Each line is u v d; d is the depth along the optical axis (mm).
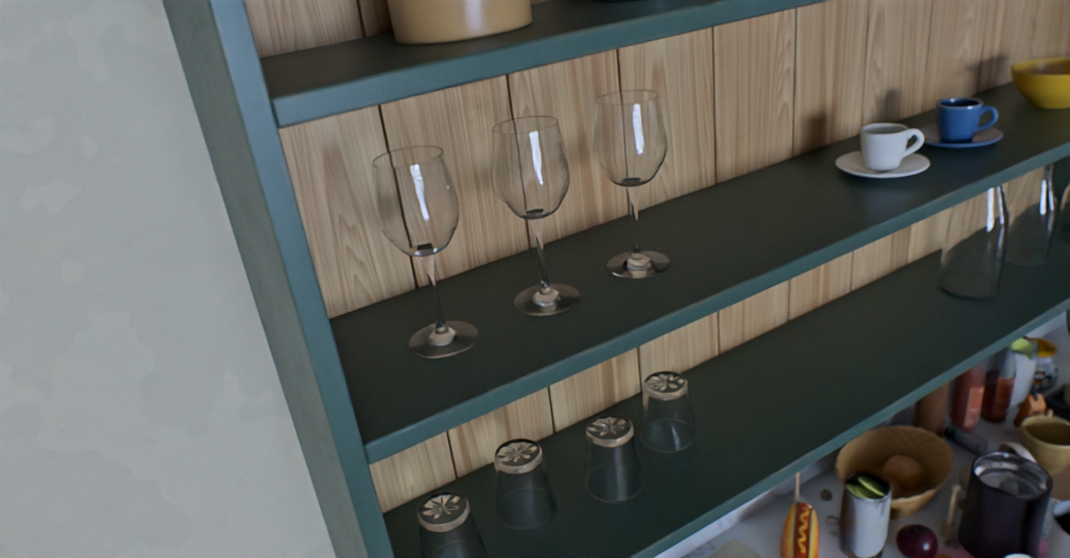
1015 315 1186
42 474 752
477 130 860
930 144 1079
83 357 736
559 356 705
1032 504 1106
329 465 683
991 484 1184
